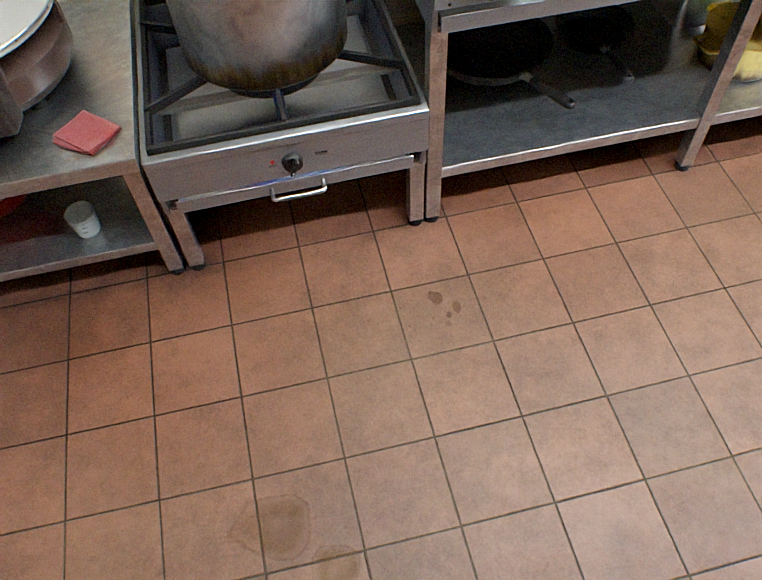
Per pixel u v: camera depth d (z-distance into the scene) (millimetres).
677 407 1538
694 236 1810
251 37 1409
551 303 1711
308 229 1881
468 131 1788
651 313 1681
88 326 1732
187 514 1449
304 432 1545
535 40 1925
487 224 1864
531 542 1386
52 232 1733
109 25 1708
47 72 1473
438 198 1802
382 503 1445
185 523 1438
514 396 1572
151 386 1627
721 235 1808
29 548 1420
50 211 1774
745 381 1566
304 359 1651
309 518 1434
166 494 1475
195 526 1434
